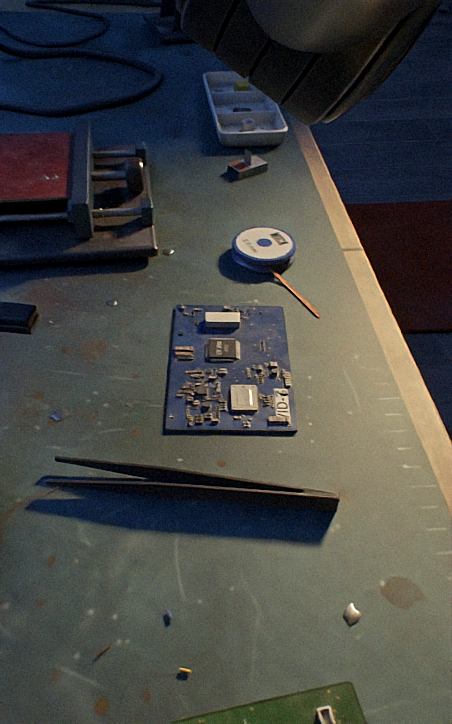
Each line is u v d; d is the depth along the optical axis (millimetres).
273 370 308
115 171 413
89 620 220
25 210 402
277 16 217
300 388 304
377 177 2113
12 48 618
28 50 625
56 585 230
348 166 2169
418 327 1530
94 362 315
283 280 365
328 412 292
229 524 248
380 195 2024
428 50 3029
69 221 368
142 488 253
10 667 209
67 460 264
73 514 251
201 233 404
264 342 325
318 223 415
